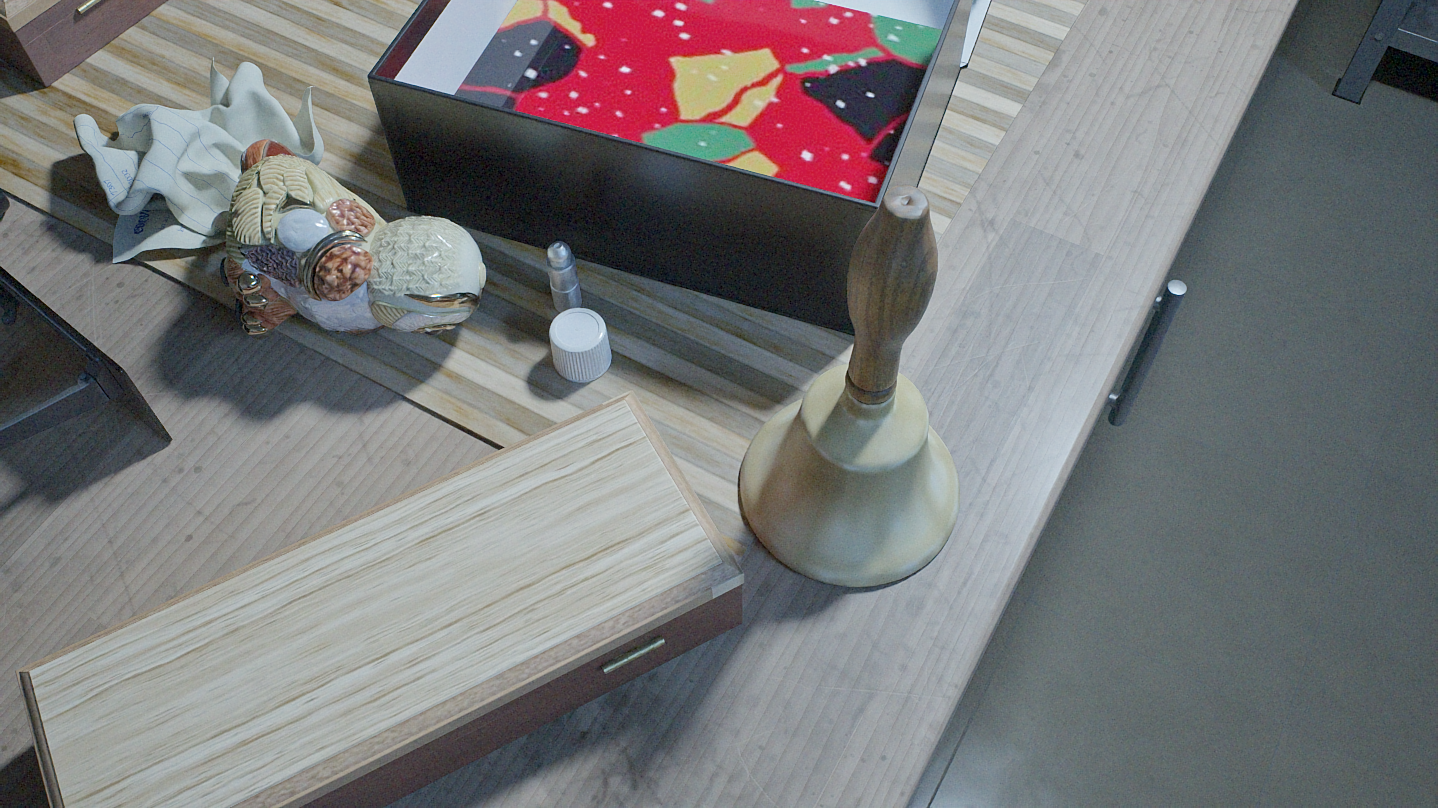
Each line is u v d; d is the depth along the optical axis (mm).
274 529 476
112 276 543
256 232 477
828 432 430
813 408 435
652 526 421
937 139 579
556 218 525
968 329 523
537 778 424
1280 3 631
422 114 500
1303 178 1805
